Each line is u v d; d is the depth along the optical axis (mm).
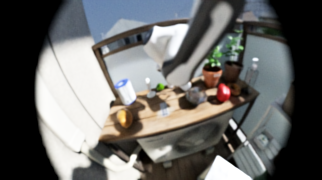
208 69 551
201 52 136
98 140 359
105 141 368
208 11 80
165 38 232
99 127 437
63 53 239
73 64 302
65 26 230
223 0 64
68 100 258
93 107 416
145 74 640
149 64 606
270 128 403
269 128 412
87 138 321
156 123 402
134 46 517
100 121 452
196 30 105
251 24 418
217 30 97
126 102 539
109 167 366
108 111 557
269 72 391
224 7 71
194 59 152
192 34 112
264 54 403
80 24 333
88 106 379
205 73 490
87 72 403
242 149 609
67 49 261
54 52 192
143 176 741
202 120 399
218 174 244
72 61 295
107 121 458
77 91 317
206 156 796
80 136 245
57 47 203
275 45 298
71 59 288
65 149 190
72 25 274
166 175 730
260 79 481
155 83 693
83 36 368
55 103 167
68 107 253
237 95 432
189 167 752
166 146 587
